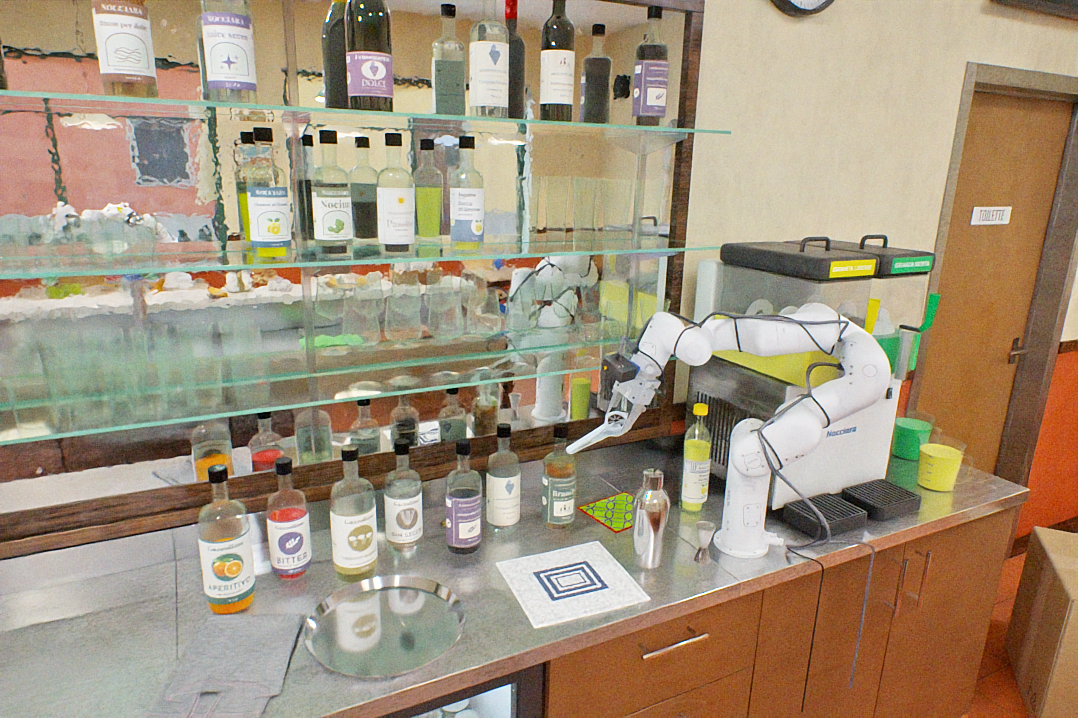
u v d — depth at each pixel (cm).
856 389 144.8
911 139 231.2
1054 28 250.6
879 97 219.8
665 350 154.3
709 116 192.2
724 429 192.3
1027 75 249.0
